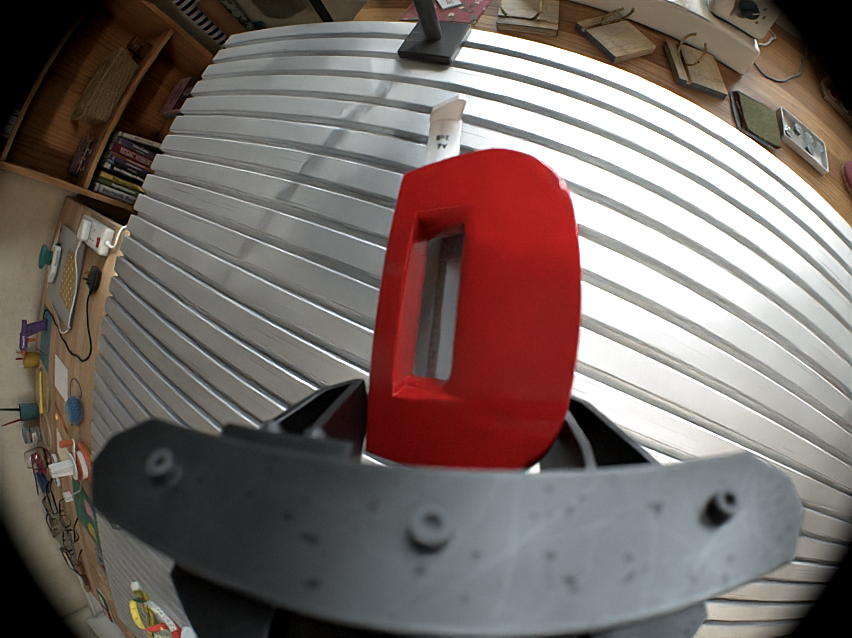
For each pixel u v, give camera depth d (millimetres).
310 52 318
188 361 324
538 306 84
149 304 360
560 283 83
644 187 250
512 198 92
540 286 84
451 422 90
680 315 231
